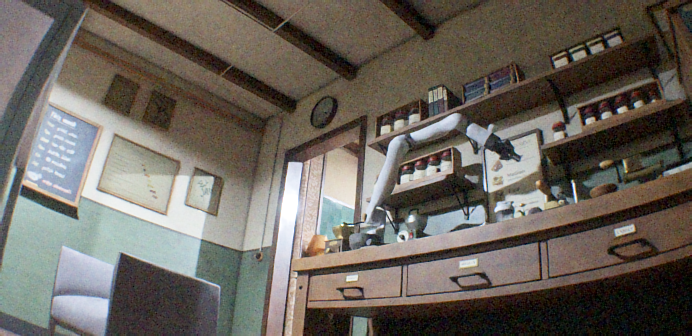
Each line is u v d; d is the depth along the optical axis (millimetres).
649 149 1433
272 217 3458
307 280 1836
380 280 1535
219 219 3557
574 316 1446
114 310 1393
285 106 3801
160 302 1630
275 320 3022
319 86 3661
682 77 1286
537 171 1852
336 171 4829
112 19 2726
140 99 3266
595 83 1730
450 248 1330
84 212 2655
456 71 2525
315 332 1771
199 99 3704
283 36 2930
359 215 2674
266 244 3373
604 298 1374
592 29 1846
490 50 2370
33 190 2337
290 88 3718
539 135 1901
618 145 1553
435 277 1360
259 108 4060
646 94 1416
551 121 1895
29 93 402
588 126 1531
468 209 2093
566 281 1014
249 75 3568
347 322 2110
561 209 1082
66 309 1522
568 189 1702
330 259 1741
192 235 3316
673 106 1222
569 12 1995
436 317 1900
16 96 380
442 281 1333
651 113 1297
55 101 2647
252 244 3540
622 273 889
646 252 851
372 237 1769
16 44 528
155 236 3060
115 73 3125
